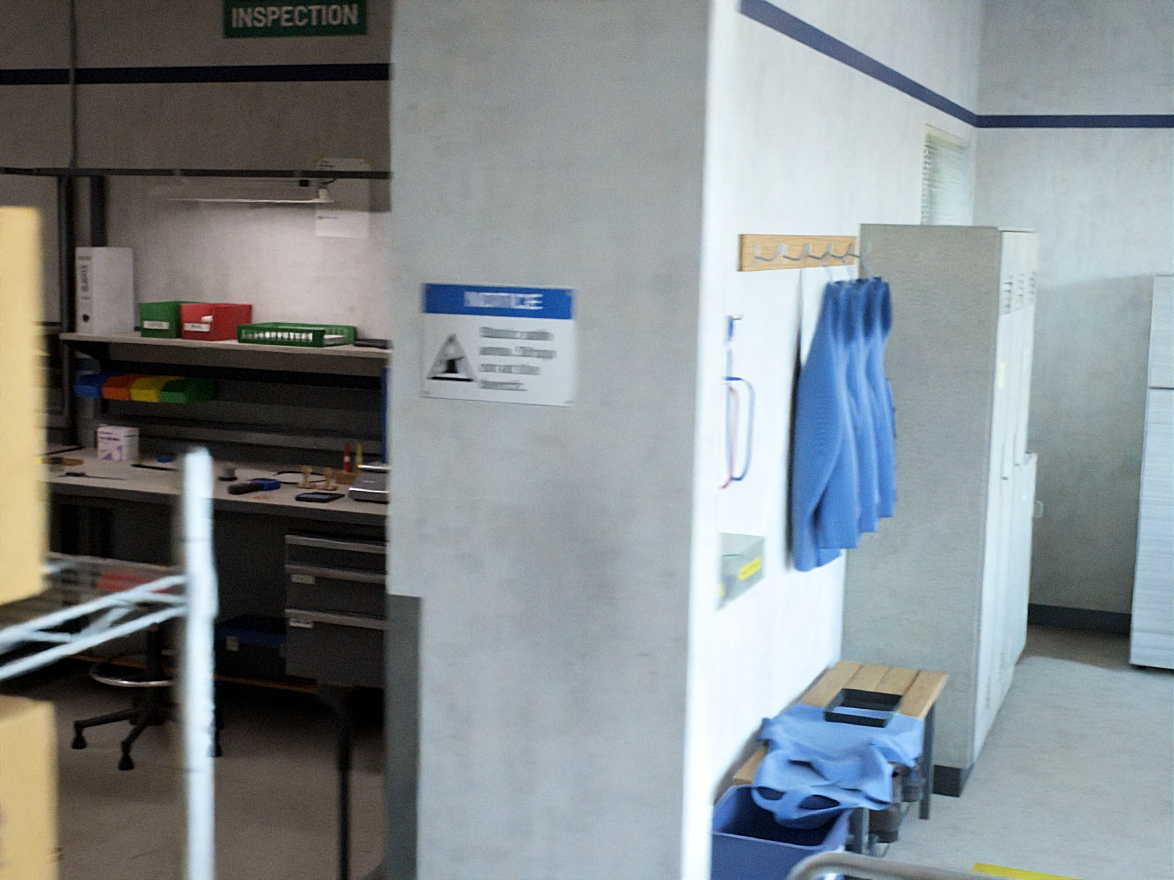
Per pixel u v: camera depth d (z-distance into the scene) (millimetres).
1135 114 7019
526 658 2409
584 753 2392
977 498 4983
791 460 4394
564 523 2361
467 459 2408
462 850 2488
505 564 2404
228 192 5385
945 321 4958
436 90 2359
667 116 2234
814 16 4290
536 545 2382
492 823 2463
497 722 2440
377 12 5549
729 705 3965
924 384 5003
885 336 4820
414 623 2472
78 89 6042
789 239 4131
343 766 2891
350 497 5113
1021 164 7219
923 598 5080
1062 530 7333
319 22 5633
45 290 6203
